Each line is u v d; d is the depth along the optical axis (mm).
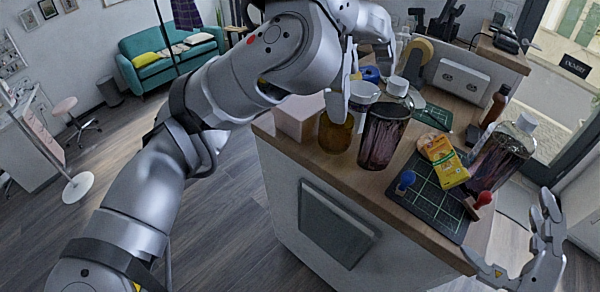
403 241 385
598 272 670
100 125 2235
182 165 197
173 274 1084
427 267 369
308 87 146
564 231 145
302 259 1038
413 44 607
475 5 1100
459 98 648
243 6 148
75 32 1869
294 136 512
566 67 811
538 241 190
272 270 1108
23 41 1431
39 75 1745
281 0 127
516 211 1175
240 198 1454
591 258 756
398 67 818
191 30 1402
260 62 131
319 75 137
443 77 621
